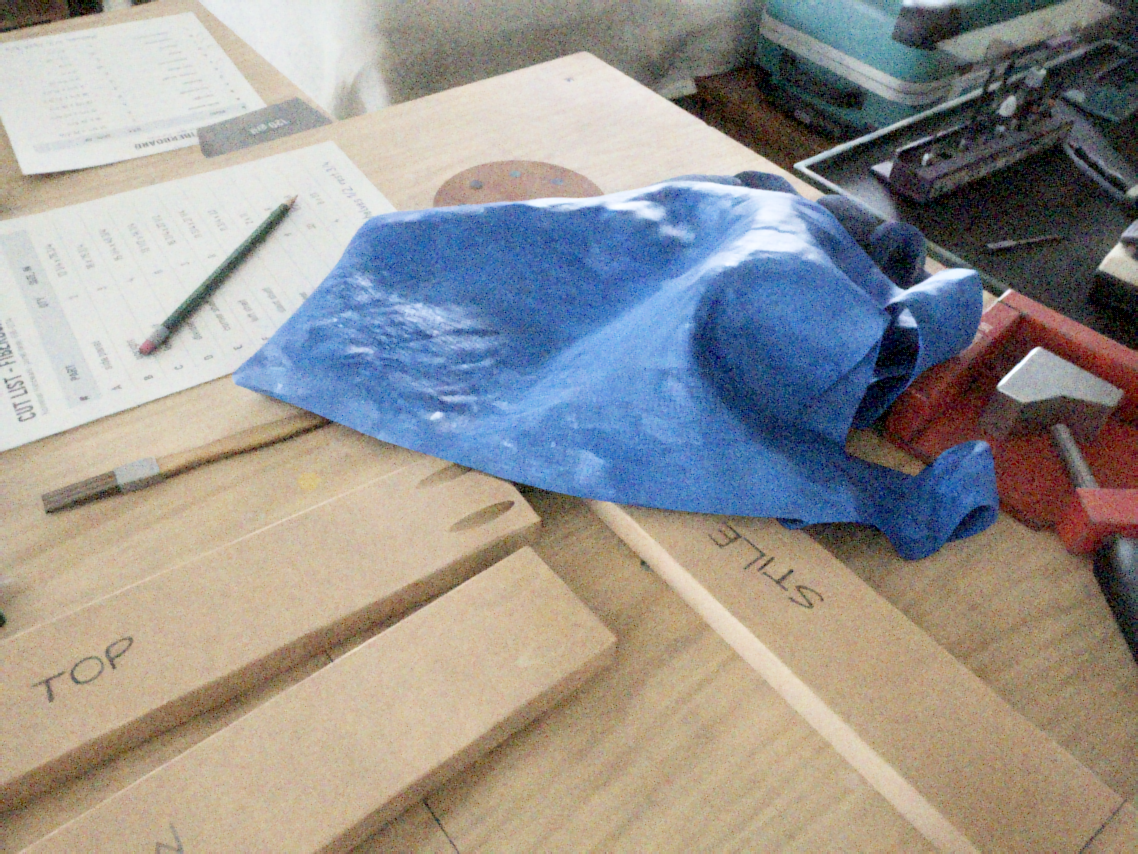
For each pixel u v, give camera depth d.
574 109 0.771
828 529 0.473
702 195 0.586
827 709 0.383
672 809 0.371
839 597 0.422
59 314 0.562
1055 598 0.450
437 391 0.493
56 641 0.389
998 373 0.551
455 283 0.549
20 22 2.526
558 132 0.743
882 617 0.415
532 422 0.464
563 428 0.457
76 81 0.891
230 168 0.683
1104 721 0.406
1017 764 0.370
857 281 0.537
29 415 0.503
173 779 0.351
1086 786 0.365
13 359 0.533
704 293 0.467
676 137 0.746
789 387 0.493
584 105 0.777
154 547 0.448
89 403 0.511
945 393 0.503
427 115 0.753
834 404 0.498
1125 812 0.358
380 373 0.496
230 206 0.649
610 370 0.472
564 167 0.703
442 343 0.515
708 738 0.392
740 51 1.715
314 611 0.404
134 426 0.502
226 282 0.590
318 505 0.445
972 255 0.738
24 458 0.483
